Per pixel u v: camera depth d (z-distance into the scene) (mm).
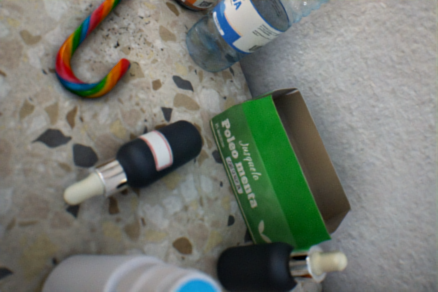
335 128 274
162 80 241
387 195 231
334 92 280
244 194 221
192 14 325
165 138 178
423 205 210
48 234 122
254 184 215
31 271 109
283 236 195
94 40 209
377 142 245
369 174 245
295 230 190
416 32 236
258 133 219
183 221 183
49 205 130
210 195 212
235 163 229
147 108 214
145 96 219
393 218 224
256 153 218
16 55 157
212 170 228
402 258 212
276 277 145
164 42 268
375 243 229
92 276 83
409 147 226
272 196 205
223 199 219
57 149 149
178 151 179
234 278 162
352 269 237
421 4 235
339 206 226
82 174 152
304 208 189
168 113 227
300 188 193
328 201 235
